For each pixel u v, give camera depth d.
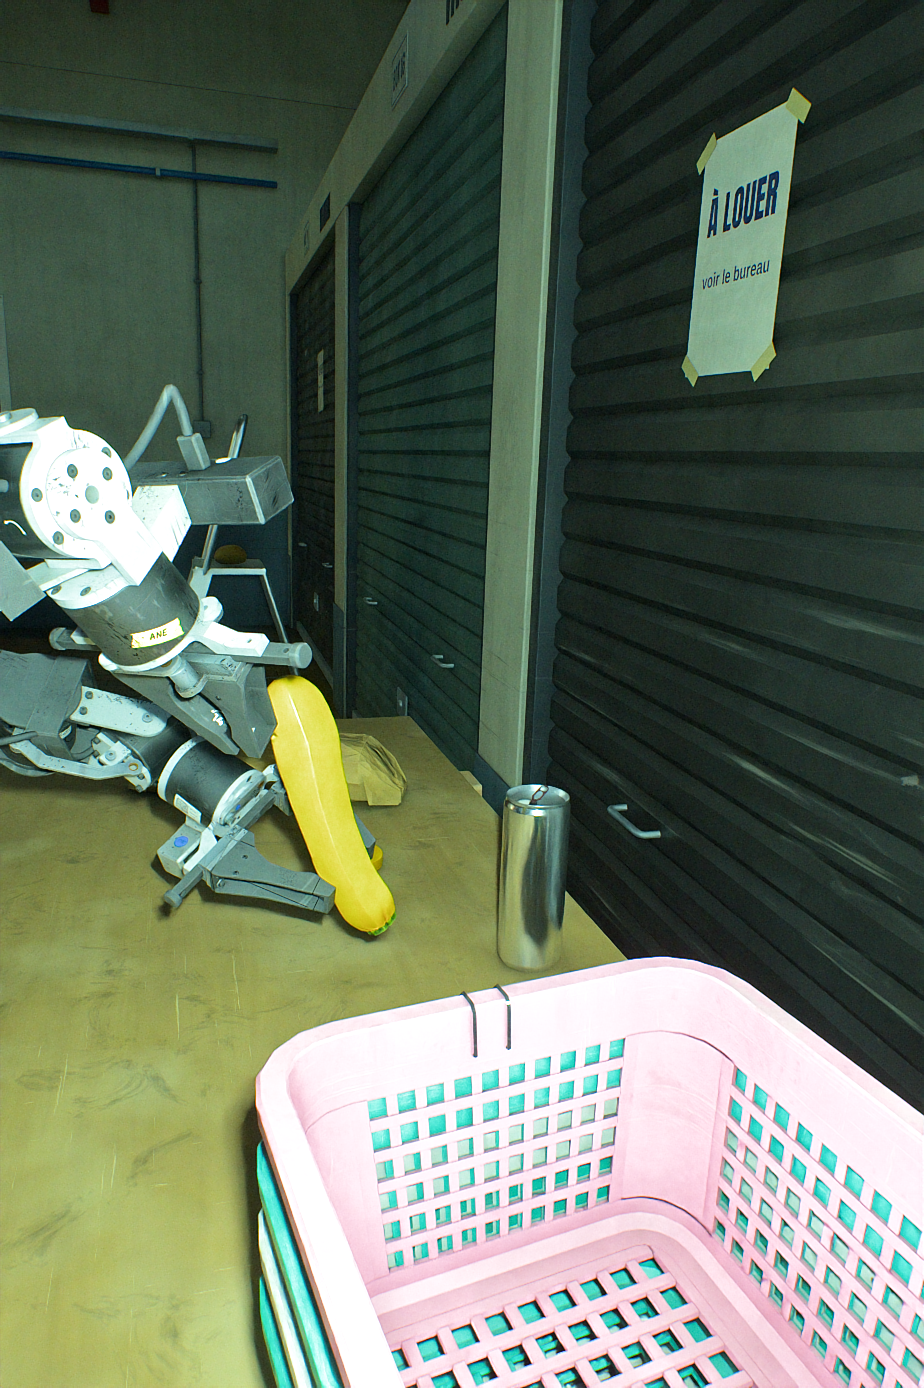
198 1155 0.605
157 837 1.096
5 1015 0.745
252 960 0.839
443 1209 0.410
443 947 0.873
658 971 0.431
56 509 0.406
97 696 0.703
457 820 1.181
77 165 5.640
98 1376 0.459
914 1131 0.330
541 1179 0.433
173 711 0.555
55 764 0.676
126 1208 0.561
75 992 0.780
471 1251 0.411
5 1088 0.661
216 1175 0.589
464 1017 0.394
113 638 0.470
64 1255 0.527
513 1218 0.429
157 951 0.848
